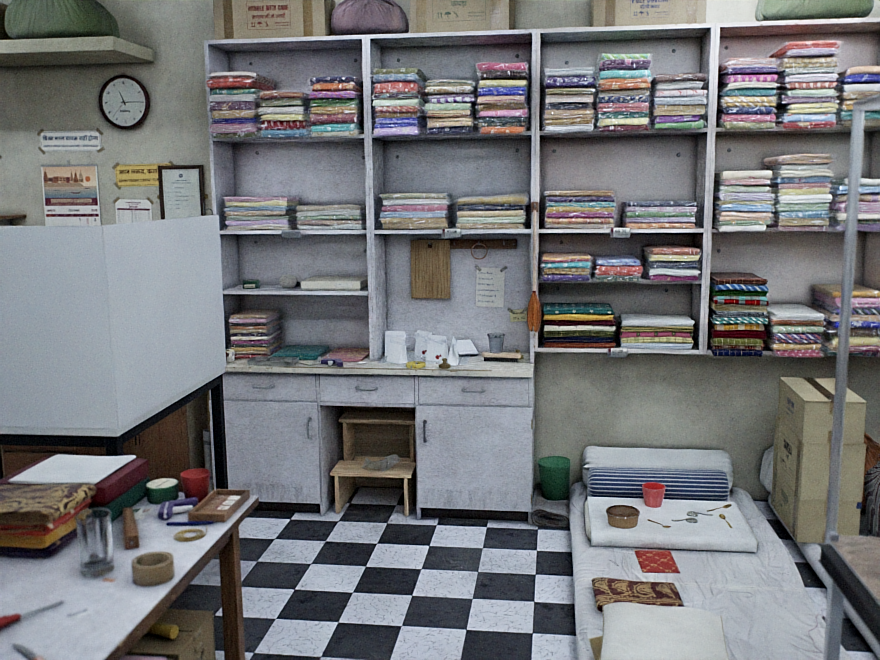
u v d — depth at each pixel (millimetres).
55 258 2721
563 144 4423
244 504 2615
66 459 2666
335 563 3871
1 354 2794
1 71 4757
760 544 3809
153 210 4772
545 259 4188
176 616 2618
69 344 2763
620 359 4571
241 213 4416
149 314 3011
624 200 4429
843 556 2048
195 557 2244
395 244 4619
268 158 4634
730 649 2955
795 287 4388
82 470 2560
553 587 3618
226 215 4437
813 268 4362
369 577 3729
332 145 4578
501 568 3802
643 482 4235
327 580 3704
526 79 4251
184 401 3355
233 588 2645
